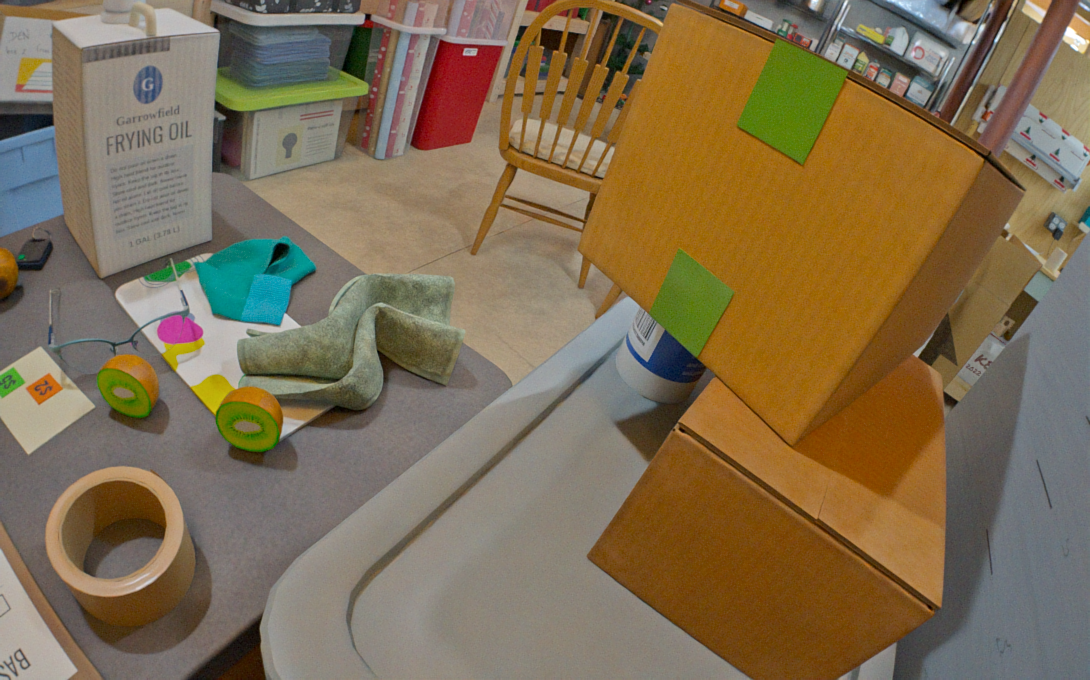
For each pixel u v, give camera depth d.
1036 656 0.251
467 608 0.331
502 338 1.803
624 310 0.649
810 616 0.300
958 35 3.538
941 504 0.328
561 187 2.975
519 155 1.907
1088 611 0.230
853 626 0.286
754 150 0.298
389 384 0.532
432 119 2.677
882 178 0.248
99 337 0.434
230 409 0.386
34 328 0.405
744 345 0.330
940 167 0.225
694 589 0.343
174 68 0.434
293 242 0.652
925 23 3.669
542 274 2.194
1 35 0.884
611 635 0.347
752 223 0.310
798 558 0.291
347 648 0.274
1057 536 0.300
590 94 1.708
